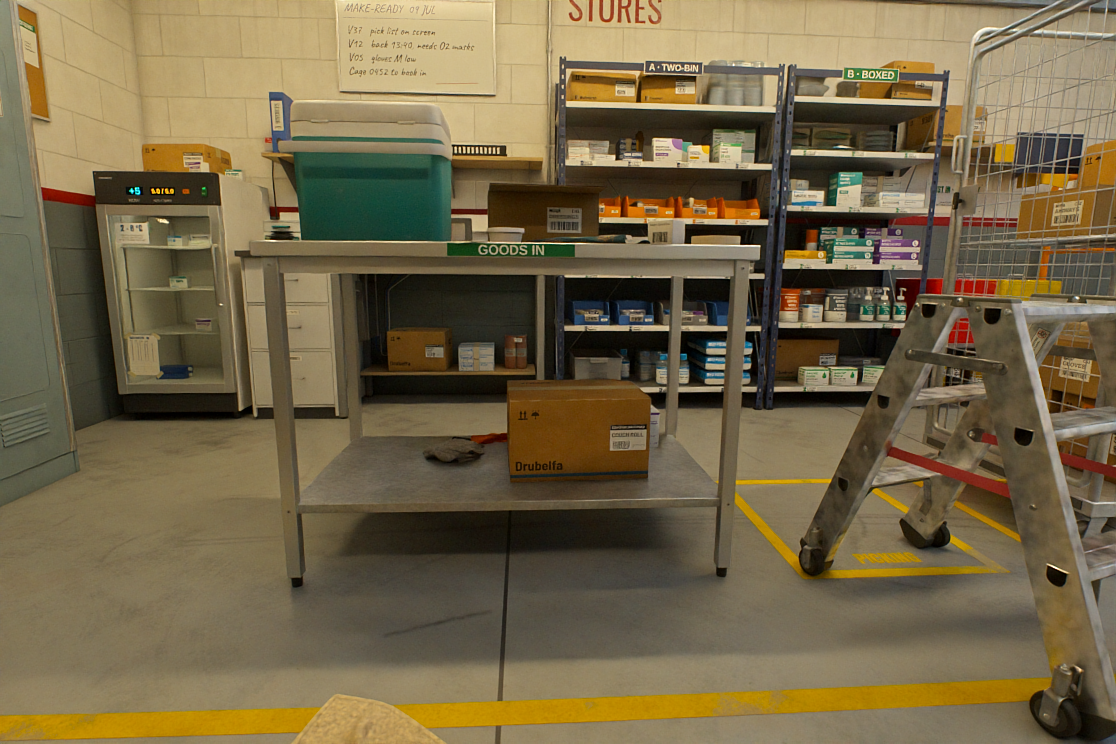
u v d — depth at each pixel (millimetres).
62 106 2809
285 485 1453
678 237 1488
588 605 1441
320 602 1441
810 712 1094
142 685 1146
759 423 3160
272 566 1612
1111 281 2186
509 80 3506
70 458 2294
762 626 1360
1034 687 1158
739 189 3703
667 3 3484
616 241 1439
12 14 2016
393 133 1421
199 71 3391
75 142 2894
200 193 2890
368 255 1352
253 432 2908
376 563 1635
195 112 3428
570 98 3164
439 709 1094
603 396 1658
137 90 3365
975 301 1168
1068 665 1043
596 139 3596
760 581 1557
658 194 3678
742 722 1069
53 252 2759
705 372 3447
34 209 2119
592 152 3336
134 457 2511
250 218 3252
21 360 2063
